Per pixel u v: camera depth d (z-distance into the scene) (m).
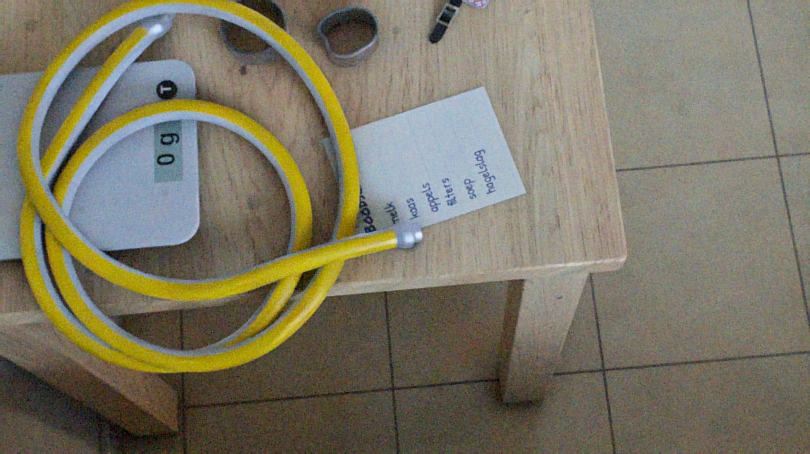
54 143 1.028
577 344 1.753
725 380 1.728
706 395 1.723
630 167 1.835
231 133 1.062
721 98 1.864
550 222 1.025
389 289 1.036
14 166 1.041
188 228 1.017
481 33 1.083
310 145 1.056
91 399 1.467
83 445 1.589
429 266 1.017
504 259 1.016
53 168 1.023
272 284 1.018
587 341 1.754
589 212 1.026
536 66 1.071
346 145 1.034
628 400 1.725
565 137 1.048
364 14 1.077
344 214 1.015
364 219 1.031
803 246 1.785
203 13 1.060
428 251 1.021
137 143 1.043
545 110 1.057
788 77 1.870
